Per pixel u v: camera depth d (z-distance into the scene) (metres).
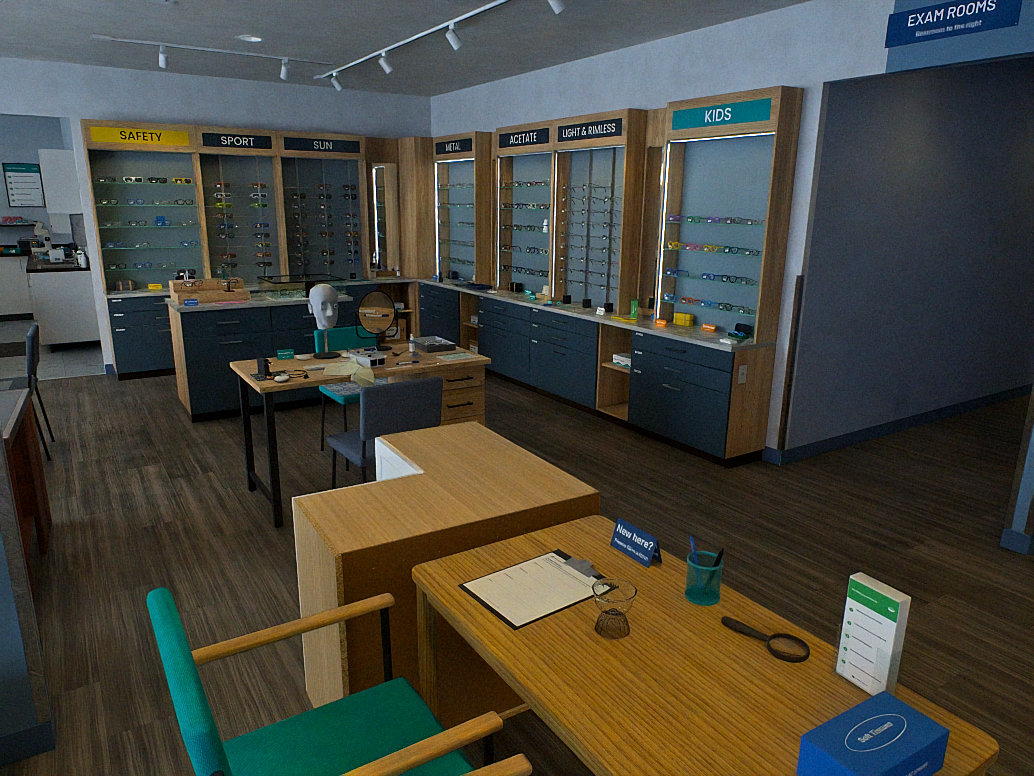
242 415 3.989
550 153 6.174
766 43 4.288
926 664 2.628
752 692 1.351
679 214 5.006
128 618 2.865
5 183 9.720
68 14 4.476
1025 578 3.242
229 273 7.027
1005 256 5.615
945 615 2.943
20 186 9.823
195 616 2.884
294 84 7.120
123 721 2.302
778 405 4.555
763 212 4.433
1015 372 6.175
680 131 4.681
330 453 4.748
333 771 1.529
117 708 2.360
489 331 6.704
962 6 3.378
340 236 7.686
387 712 1.706
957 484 4.326
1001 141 5.195
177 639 1.286
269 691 2.449
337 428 5.267
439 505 2.213
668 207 4.937
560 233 6.051
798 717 1.287
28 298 9.648
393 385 3.270
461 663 2.201
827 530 3.699
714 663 1.435
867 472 4.506
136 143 6.336
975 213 5.224
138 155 6.517
